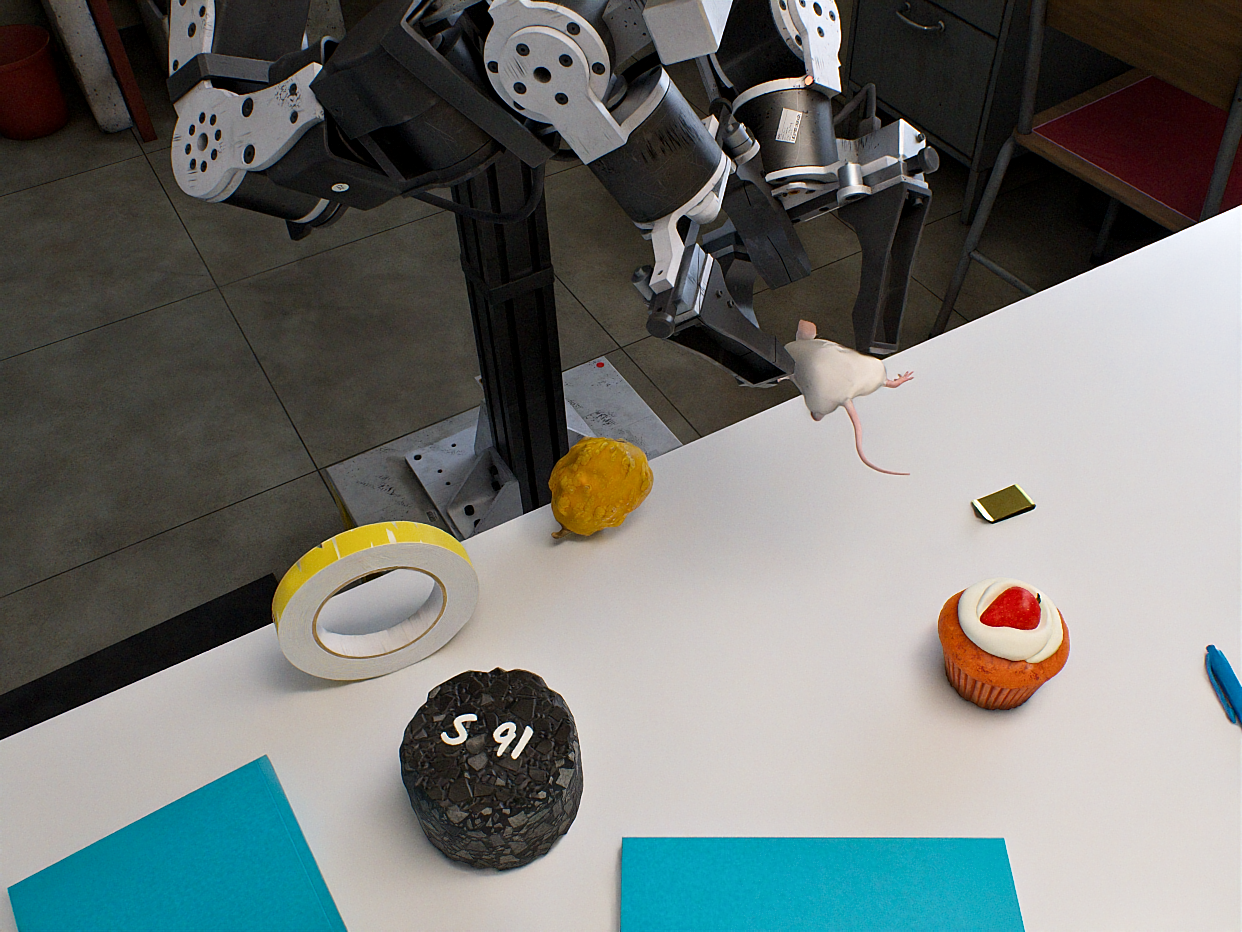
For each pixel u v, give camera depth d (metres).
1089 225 2.347
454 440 1.298
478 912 0.615
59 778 0.678
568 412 1.324
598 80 0.497
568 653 0.729
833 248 2.336
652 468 0.838
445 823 0.593
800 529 0.794
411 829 0.649
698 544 0.788
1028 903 0.610
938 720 0.688
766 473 0.832
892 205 0.579
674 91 0.529
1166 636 0.724
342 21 2.795
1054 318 0.942
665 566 0.775
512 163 0.910
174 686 0.720
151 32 2.811
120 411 2.061
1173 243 1.008
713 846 0.625
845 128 2.605
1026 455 0.836
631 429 1.316
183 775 0.677
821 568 0.770
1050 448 0.840
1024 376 0.895
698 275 0.540
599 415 1.333
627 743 0.683
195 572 1.798
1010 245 2.325
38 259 2.392
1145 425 0.854
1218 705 0.689
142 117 2.664
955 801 0.651
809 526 0.796
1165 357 0.905
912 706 0.695
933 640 0.727
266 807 0.650
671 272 0.531
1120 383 0.886
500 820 0.588
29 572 1.808
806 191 0.621
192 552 1.827
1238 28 1.407
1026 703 0.694
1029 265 2.277
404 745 0.613
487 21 0.551
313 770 0.677
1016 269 2.270
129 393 2.094
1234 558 0.765
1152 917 0.603
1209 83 1.482
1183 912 0.604
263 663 0.730
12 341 2.207
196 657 0.735
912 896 0.603
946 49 2.216
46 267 2.371
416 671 0.723
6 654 1.701
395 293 2.276
